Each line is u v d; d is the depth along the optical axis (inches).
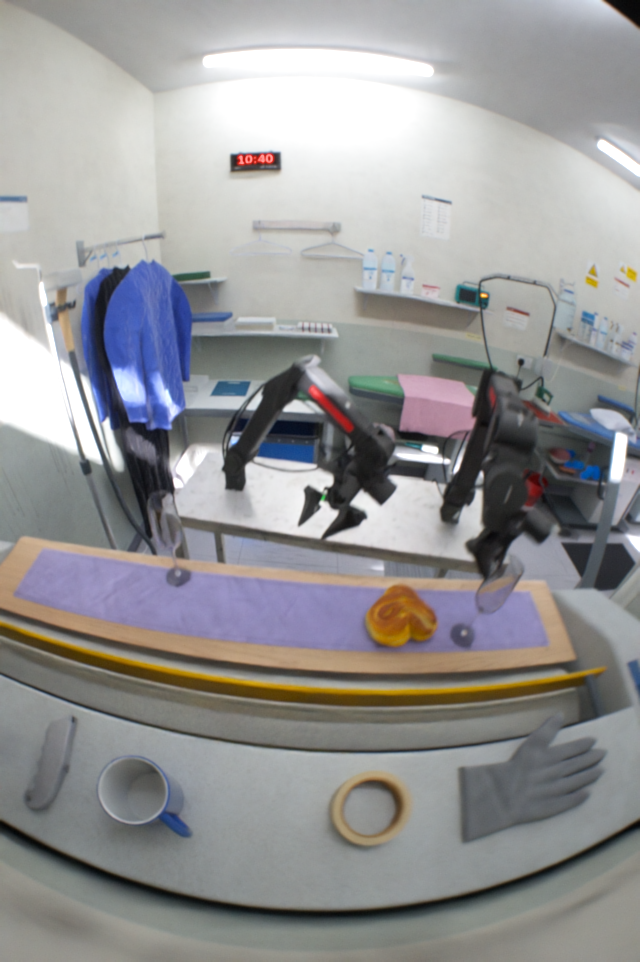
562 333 66.65
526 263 60.38
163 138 55.28
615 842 5.88
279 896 9.19
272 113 49.19
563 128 24.87
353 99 43.16
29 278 37.48
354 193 61.16
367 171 56.56
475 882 7.81
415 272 71.20
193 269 79.65
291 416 81.53
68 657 22.66
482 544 18.43
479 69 19.72
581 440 86.76
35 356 43.34
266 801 13.26
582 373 73.49
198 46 26.98
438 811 11.64
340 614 26.80
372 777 13.13
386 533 34.04
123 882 10.76
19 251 33.66
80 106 29.03
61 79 21.25
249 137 54.50
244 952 5.07
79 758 14.46
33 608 27.10
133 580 29.90
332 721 20.43
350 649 24.29
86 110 30.87
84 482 61.57
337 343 87.62
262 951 5.23
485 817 10.35
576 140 26.24
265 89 44.26
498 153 42.64
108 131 39.29
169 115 50.47
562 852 7.04
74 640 25.94
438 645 23.75
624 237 40.82
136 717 21.21
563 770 10.85
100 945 3.68
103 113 35.09
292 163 58.31
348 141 51.92
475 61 17.67
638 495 80.33
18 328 38.40
